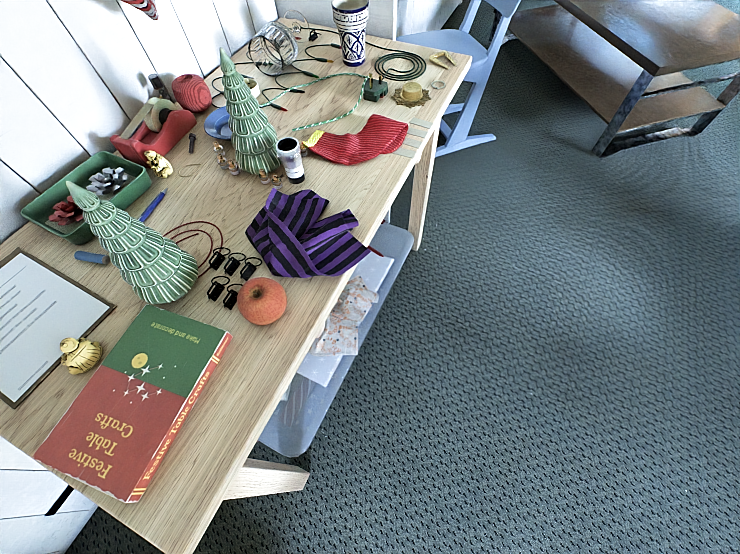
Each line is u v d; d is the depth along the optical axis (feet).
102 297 1.656
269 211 1.737
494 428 3.559
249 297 1.447
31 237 1.871
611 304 4.245
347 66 2.675
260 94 2.511
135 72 2.207
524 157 5.642
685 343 3.967
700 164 5.451
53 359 1.499
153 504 1.222
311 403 3.569
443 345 4.032
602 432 3.513
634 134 5.862
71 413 1.321
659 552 3.012
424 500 3.254
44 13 1.722
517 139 5.876
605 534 3.087
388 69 2.594
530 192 5.240
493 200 5.176
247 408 1.382
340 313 3.653
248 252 1.781
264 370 1.460
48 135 1.910
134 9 2.078
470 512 3.196
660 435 3.485
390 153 2.144
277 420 3.655
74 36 1.862
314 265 1.721
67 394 1.430
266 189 2.011
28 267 1.755
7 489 2.362
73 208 1.842
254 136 1.874
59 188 1.938
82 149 2.086
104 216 1.238
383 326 4.175
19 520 2.525
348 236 1.806
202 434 1.337
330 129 2.281
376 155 2.103
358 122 2.312
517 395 3.721
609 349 3.955
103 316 1.601
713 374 3.780
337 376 3.878
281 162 2.060
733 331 4.026
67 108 1.946
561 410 3.631
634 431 3.510
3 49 1.636
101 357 1.509
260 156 1.964
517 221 4.957
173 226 1.885
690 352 3.912
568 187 5.272
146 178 1.983
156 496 1.235
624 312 4.186
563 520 3.147
